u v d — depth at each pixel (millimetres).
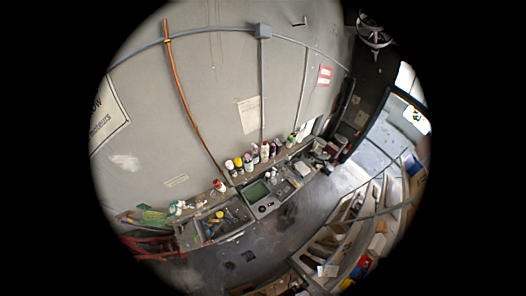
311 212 1742
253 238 1428
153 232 757
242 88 559
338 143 1993
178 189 704
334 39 586
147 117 305
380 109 1102
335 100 1624
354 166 2477
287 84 731
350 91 1347
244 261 1052
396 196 450
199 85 405
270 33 339
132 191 360
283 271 863
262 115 773
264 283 652
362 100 1471
